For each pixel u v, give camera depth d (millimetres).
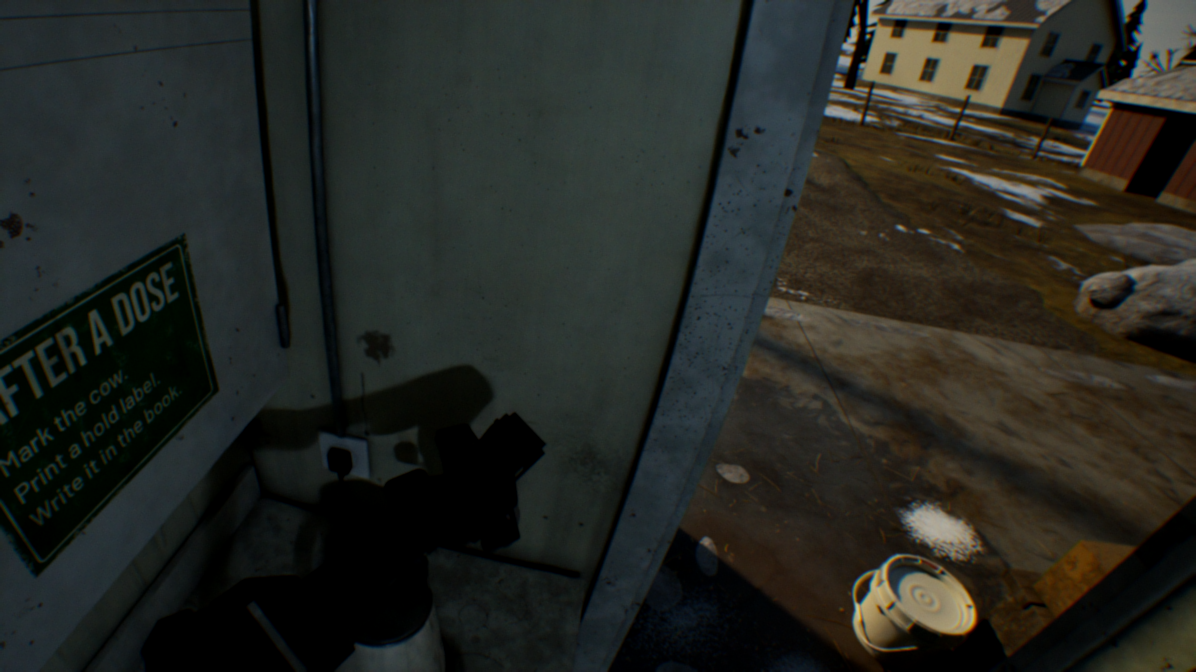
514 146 564
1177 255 5375
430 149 589
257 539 883
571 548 849
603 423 709
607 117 523
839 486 2175
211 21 360
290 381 825
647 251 581
